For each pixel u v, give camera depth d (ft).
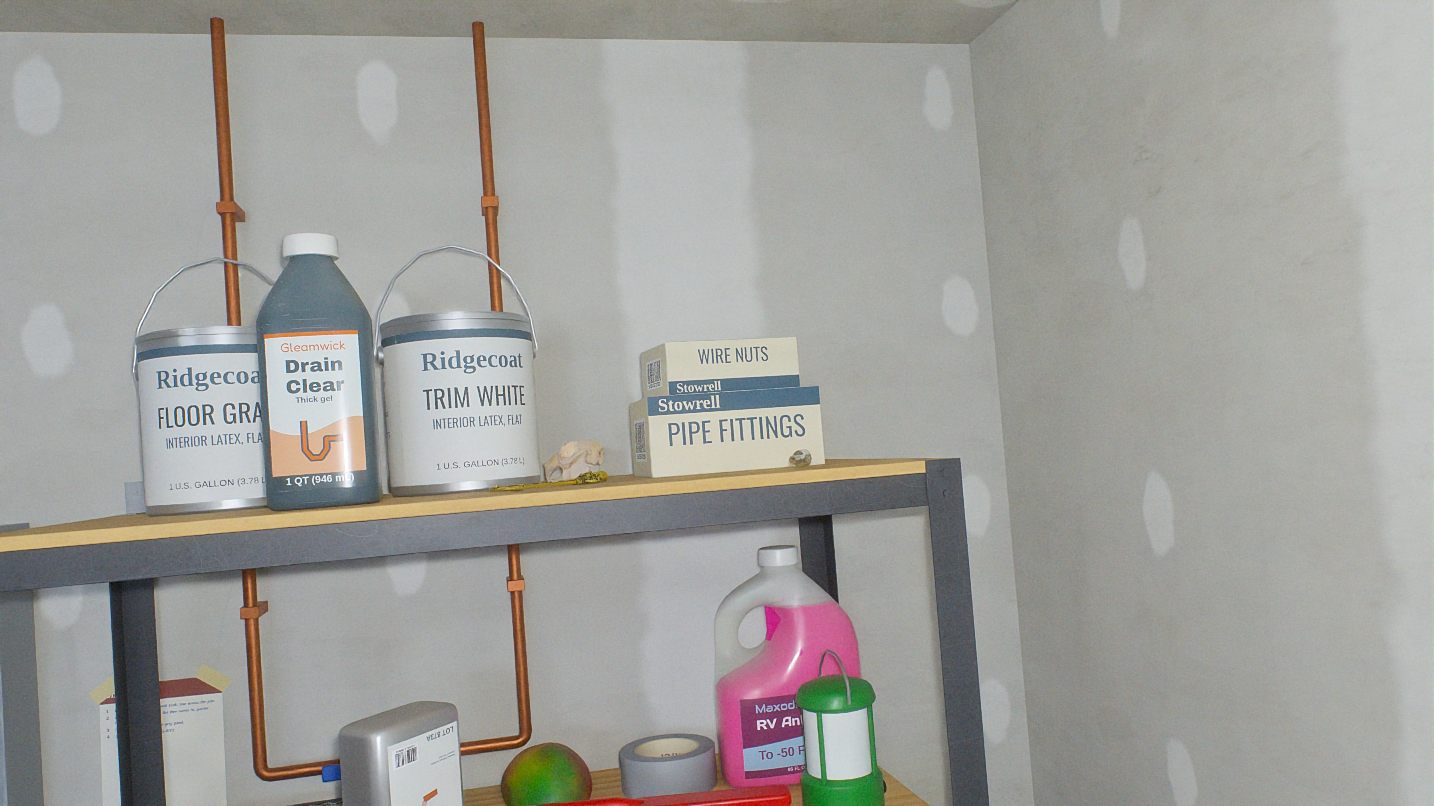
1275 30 3.207
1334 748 3.164
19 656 3.947
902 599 4.907
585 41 4.715
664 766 4.034
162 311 4.263
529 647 4.516
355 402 3.196
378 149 4.488
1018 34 4.679
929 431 4.983
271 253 4.369
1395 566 2.908
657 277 4.730
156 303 4.260
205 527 2.878
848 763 3.593
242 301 4.334
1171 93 3.697
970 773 3.329
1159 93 3.761
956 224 5.073
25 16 4.068
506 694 4.484
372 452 3.226
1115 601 4.236
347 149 4.459
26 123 4.189
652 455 3.720
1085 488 4.395
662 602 4.655
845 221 4.946
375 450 3.242
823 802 3.586
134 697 4.123
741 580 4.740
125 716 4.082
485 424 3.660
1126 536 4.134
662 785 4.033
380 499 3.302
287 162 4.402
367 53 4.499
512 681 4.493
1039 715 4.895
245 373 3.603
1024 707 5.015
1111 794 4.353
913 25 4.848
